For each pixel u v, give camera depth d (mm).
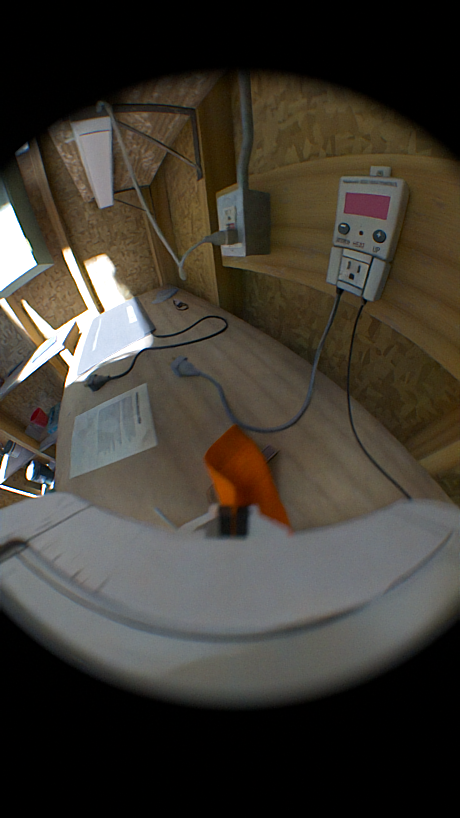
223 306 455
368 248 95
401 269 94
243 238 192
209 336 335
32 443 453
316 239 154
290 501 145
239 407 227
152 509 142
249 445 161
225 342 325
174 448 192
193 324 375
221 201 165
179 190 340
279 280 324
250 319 504
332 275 148
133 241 531
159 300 554
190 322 396
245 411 222
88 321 585
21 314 335
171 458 184
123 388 264
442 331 84
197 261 564
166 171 296
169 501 150
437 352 98
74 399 255
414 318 109
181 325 390
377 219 68
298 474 163
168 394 248
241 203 146
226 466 149
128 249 546
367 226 80
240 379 259
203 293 680
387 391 230
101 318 551
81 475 158
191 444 195
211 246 311
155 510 137
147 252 616
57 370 593
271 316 418
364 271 113
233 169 172
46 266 279
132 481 162
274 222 181
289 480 160
